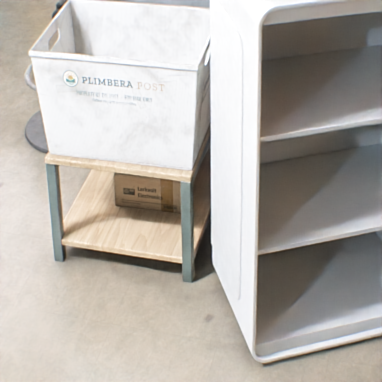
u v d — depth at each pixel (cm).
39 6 445.3
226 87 242.7
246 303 252.1
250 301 247.9
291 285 273.6
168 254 283.8
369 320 261.7
